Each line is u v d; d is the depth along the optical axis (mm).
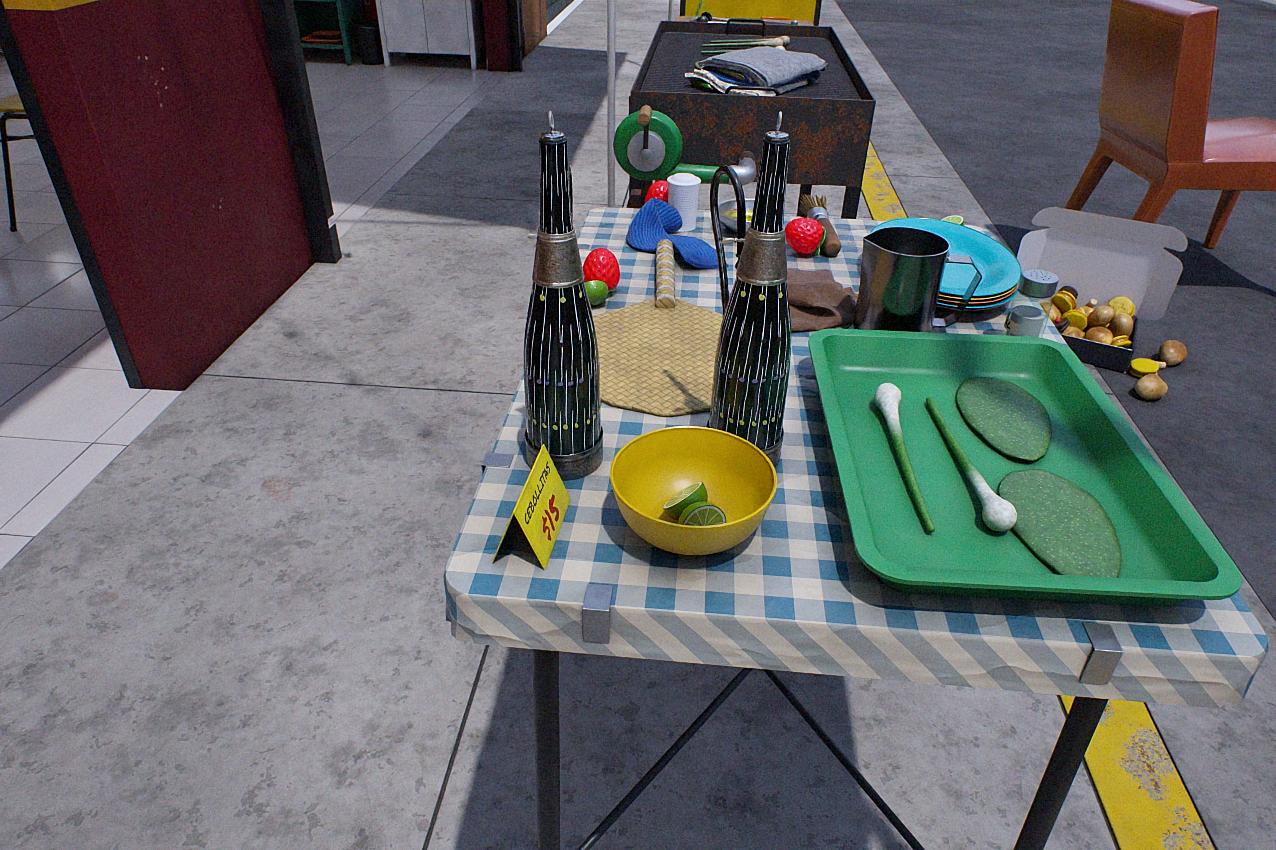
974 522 716
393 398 2310
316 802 1330
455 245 3210
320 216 2952
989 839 1300
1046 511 718
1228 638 619
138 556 1781
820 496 747
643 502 720
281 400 2291
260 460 2066
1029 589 604
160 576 1733
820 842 1291
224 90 2425
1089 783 1383
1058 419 851
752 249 671
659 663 1571
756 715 1480
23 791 1336
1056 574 666
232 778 1362
